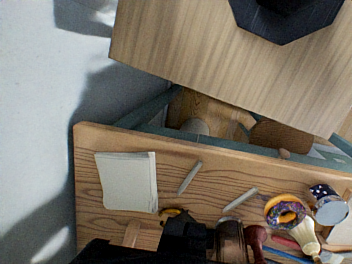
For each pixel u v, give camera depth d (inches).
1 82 7.53
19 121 8.65
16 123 8.53
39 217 11.28
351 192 13.89
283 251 16.88
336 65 10.11
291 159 17.63
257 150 17.68
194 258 3.98
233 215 14.98
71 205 14.30
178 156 12.73
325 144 47.29
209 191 13.97
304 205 14.90
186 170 13.19
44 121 10.04
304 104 10.87
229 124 44.13
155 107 21.72
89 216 14.38
